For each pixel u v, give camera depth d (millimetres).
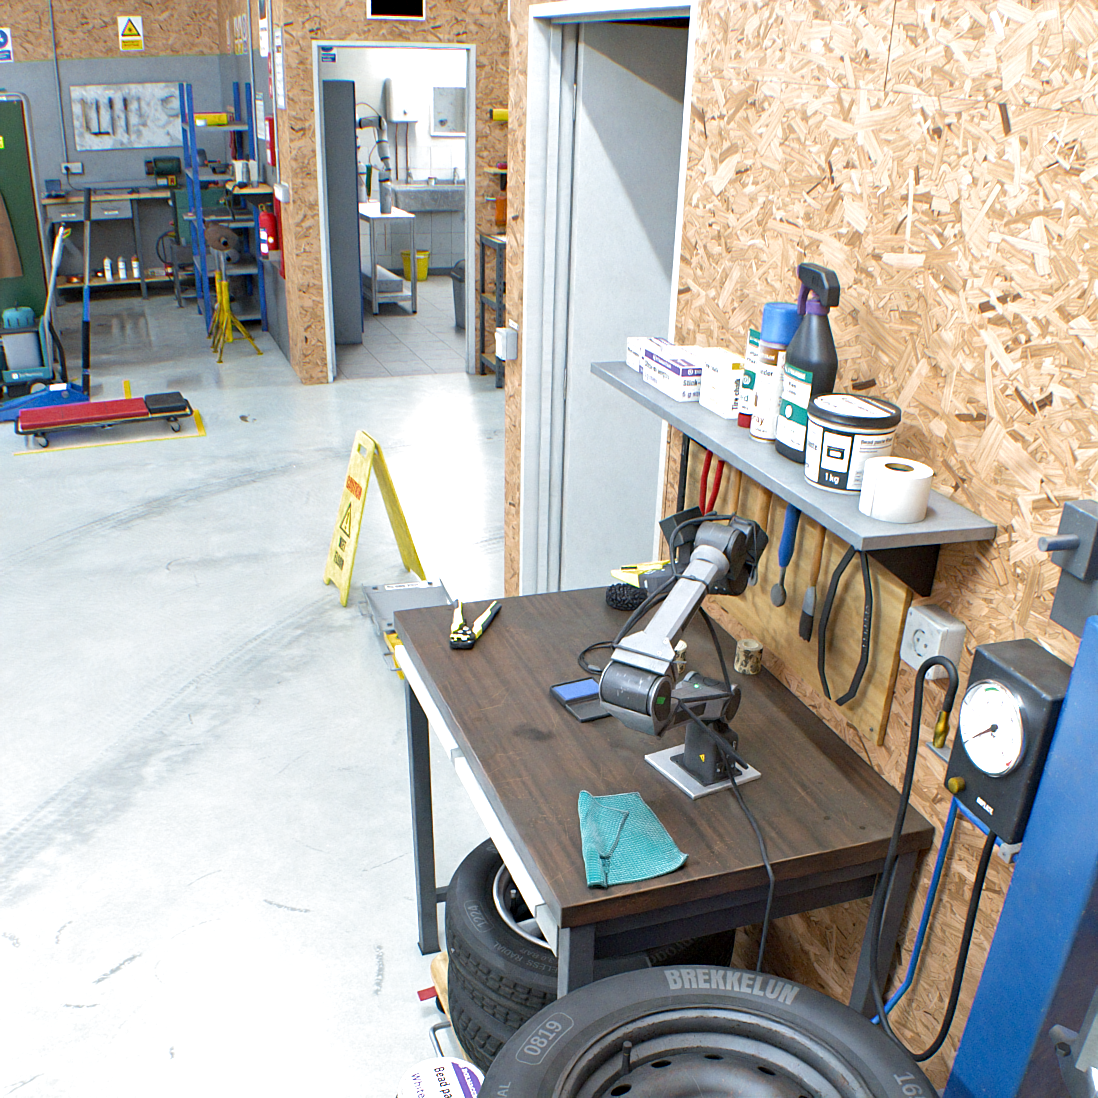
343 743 3562
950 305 1514
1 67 8595
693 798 1791
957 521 1515
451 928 2189
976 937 1722
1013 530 1490
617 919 1628
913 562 1634
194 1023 2536
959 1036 1805
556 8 2532
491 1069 1368
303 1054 2482
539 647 2205
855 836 1734
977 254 1443
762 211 1903
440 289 10297
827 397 1590
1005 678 1295
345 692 3833
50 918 2798
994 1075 1463
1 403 6393
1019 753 1278
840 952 2117
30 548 4777
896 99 1520
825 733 1989
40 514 5121
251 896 2920
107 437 6141
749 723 2003
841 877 1765
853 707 1905
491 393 7171
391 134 10116
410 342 8340
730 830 1730
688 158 2102
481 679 2086
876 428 1522
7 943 2711
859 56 1572
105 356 7770
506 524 3597
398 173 10333
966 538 1506
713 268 2098
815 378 1608
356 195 7662
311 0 5982
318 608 4373
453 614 2272
